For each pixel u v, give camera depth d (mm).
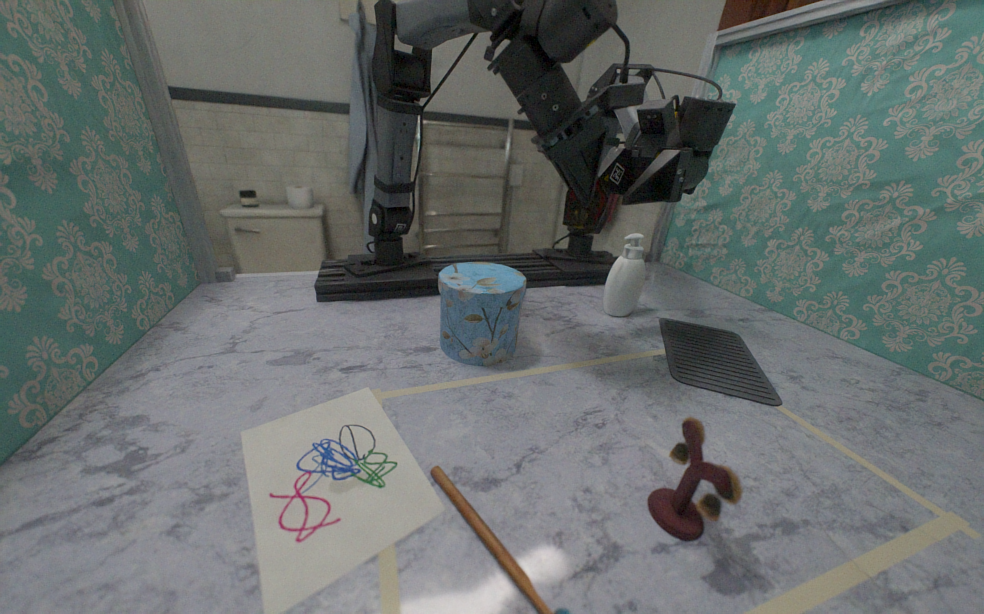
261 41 1532
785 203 768
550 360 560
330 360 522
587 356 578
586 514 327
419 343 582
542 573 279
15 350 355
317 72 1640
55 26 432
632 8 1621
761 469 388
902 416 488
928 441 446
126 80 556
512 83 398
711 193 932
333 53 1629
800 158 735
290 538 291
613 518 325
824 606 271
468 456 379
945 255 559
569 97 395
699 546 307
